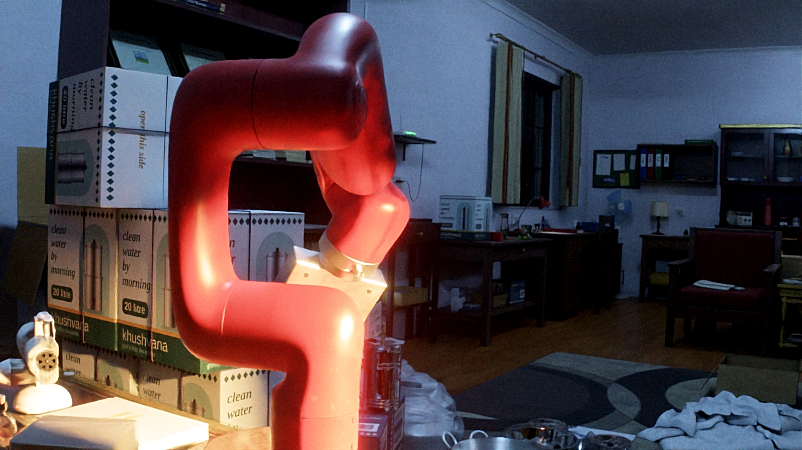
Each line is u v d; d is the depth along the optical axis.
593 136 8.131
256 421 1.442
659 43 7.212
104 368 1.561
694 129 7.480
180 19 3.074
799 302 4.476
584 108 8.006
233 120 0.590
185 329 0.619
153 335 1.404
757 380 3.296
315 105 0.573
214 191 0.625
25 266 2.144
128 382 1.511
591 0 5.848
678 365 4.343
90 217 1.523
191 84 0.597
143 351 1.426
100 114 1.369
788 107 6.918
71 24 2.707
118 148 1.388
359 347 0.621
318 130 0.582
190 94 0.594
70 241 1.569
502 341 5.049
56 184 1.521
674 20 6.278
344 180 0.741
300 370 0.598
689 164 7.509
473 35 5.712
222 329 0.609
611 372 4.107
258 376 1.443
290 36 3.442
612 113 7.999
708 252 5.301
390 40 4.741
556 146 7.501
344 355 0.604
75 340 1.627
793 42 6.669
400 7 4.821
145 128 1.431
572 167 7.243
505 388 3.702
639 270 7.841
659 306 7.080
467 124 5.688
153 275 1.400
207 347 0.617
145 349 1.422
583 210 8.110
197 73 0.602
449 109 5.438
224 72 0.594
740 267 5.157
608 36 7.066
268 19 3.747
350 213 0.802
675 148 7.593
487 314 4.837
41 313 1.140
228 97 0.585
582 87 7.433
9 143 2.616
